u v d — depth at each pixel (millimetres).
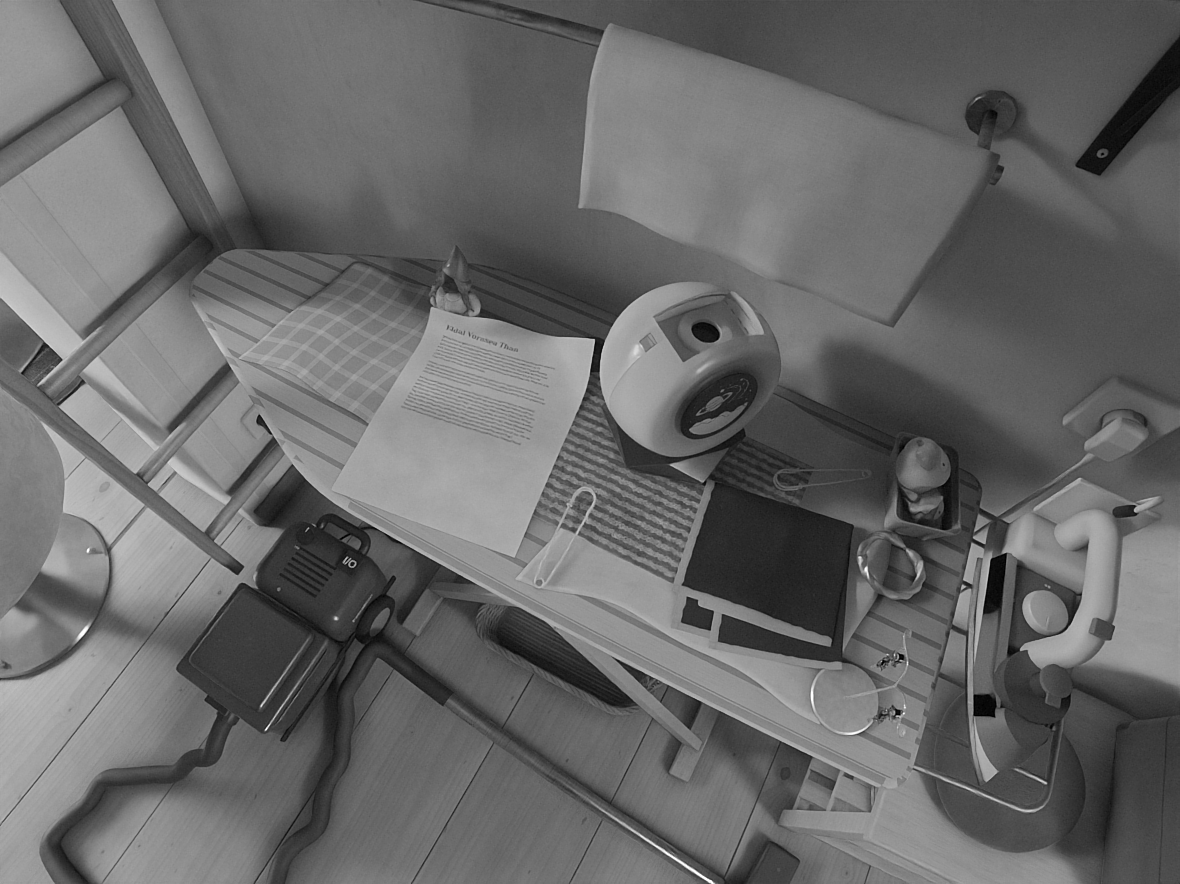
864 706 589
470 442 722
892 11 424
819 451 733
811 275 524
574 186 714
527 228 806
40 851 1157
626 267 779
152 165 886
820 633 623
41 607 1387
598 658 1054
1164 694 903
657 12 508
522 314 821
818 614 632
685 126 468
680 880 1220
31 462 1113
